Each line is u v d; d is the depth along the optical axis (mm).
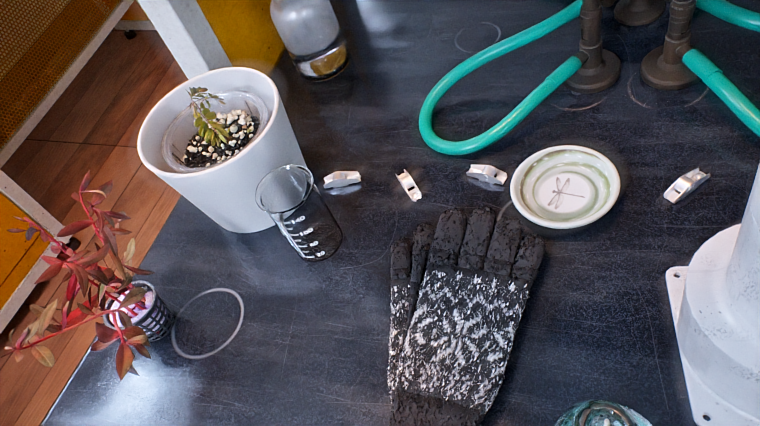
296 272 632
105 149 2192
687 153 592
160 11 675
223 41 756
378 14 855
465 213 593
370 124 733
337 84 792
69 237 1898
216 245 684
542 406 491
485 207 583
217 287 649
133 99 2326
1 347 1779
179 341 621
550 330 525
